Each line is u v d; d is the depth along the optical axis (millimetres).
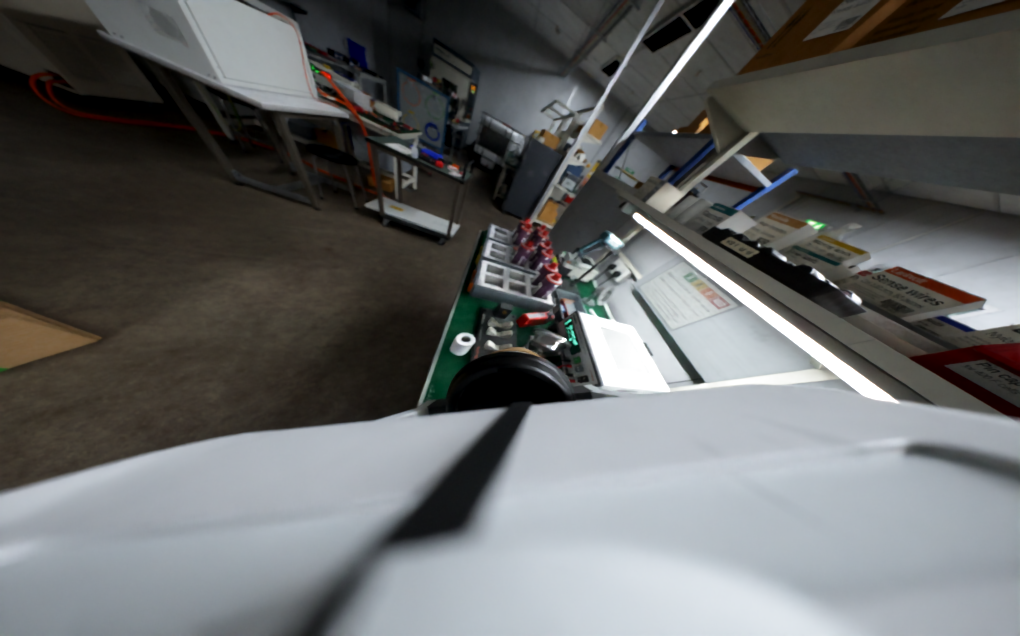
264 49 1100
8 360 607
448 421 57
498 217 3331
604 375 414
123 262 909
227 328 901
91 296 795
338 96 1732
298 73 1294
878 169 620
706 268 431
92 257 877
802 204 3762
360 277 1383
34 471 533
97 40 1332
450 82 4429
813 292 297
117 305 808
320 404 855
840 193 3395
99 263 873
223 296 978
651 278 793
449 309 1516
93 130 1312
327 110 1377
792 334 296
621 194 778
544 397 85
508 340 547
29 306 716
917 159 520
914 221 2732
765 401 51
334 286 1256
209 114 1966
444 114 2911
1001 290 2168
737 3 1518
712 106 602
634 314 866
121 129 1409
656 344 735
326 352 994
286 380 862
